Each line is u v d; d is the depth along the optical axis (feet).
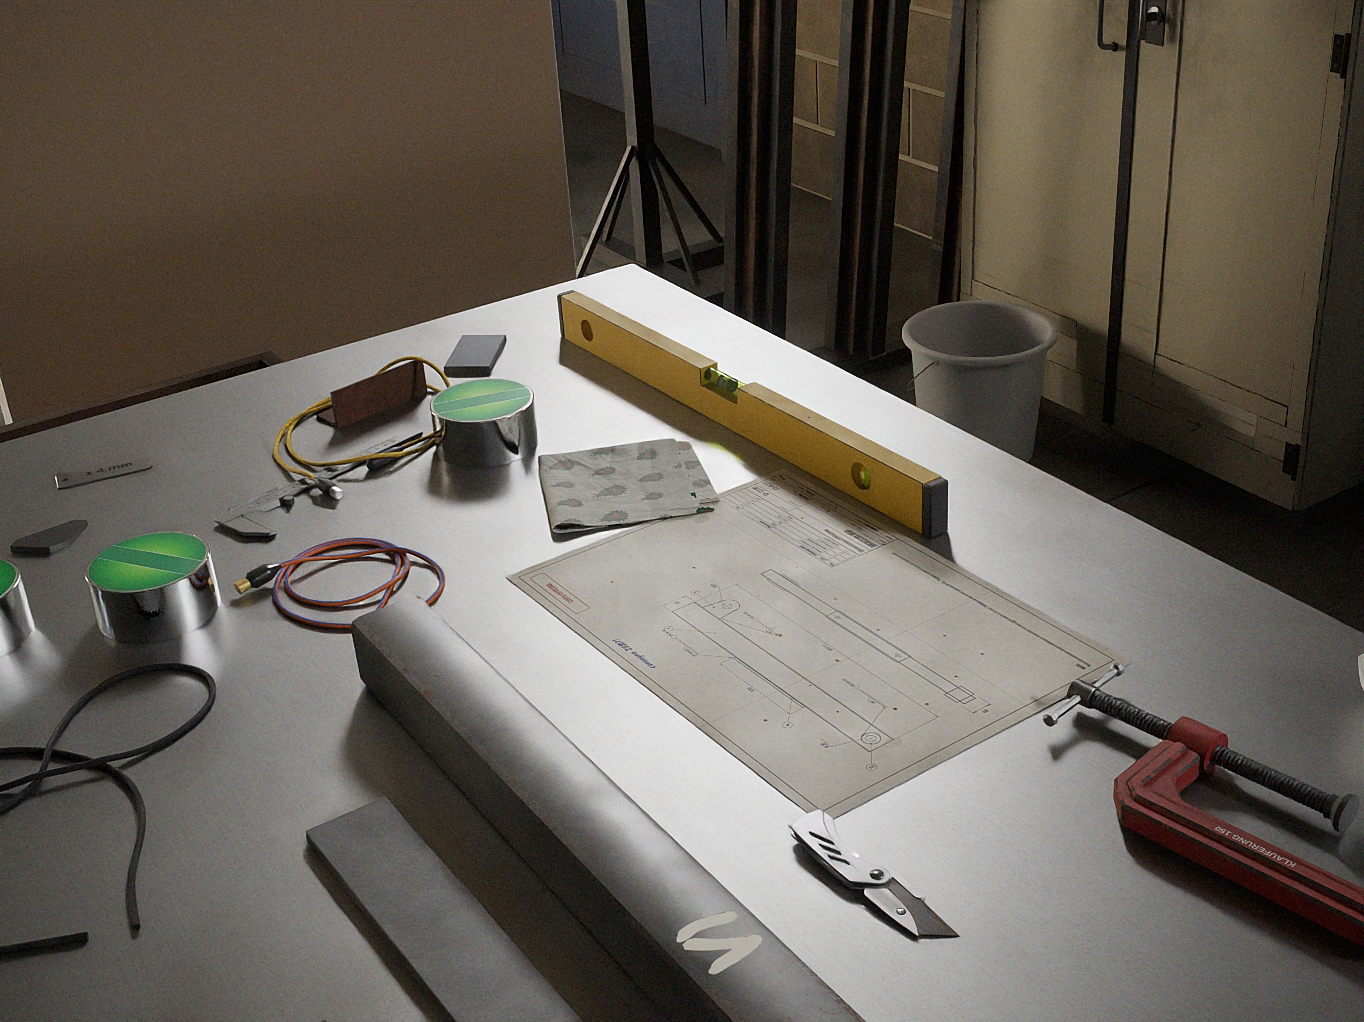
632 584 4.684
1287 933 3.376
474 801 3.847
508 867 3.691
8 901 3.693
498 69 9.562
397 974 3.427
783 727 4.069
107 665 4.493
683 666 4.320
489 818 3.794
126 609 4.527
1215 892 3.490
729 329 6.209
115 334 9.200
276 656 4.481
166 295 9.239
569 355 6.091
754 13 10.857
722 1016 3.030
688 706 4.167
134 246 9.056
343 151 9.355
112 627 4.576
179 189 9.041
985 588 4.556
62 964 3.511
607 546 4.875
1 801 4.006
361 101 9.287
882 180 11.892
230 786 4.003
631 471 5.247
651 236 14.423
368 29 9.146
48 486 5.432
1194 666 4.189
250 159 9.145
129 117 8.780
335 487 5.228
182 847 3.818
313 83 9.132
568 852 3.440
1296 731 3.939
